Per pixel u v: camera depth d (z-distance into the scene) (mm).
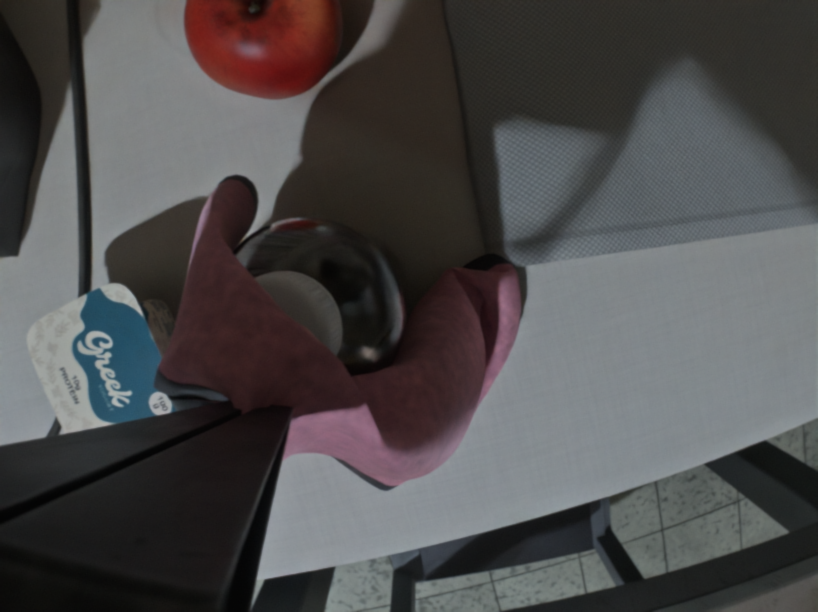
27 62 253
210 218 147
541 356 270
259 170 262
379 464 158
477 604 1179
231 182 177
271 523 279
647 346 270
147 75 256
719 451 278
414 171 262
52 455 57
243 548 97
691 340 269
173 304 268
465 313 229
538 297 267
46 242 265
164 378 130
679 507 1156
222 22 200
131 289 267
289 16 202
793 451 1145
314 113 259
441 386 181
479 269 261
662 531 1164
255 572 94
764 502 391
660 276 266
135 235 265
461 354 203
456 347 202
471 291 257
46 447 60
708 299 267
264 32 201
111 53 255
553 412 273
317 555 282
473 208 263
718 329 269
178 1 253
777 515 371
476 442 274
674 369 271
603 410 273
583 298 267
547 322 268
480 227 264
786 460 395
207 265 133
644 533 1162
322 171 262
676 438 275
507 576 1171
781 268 265
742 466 426
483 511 279
